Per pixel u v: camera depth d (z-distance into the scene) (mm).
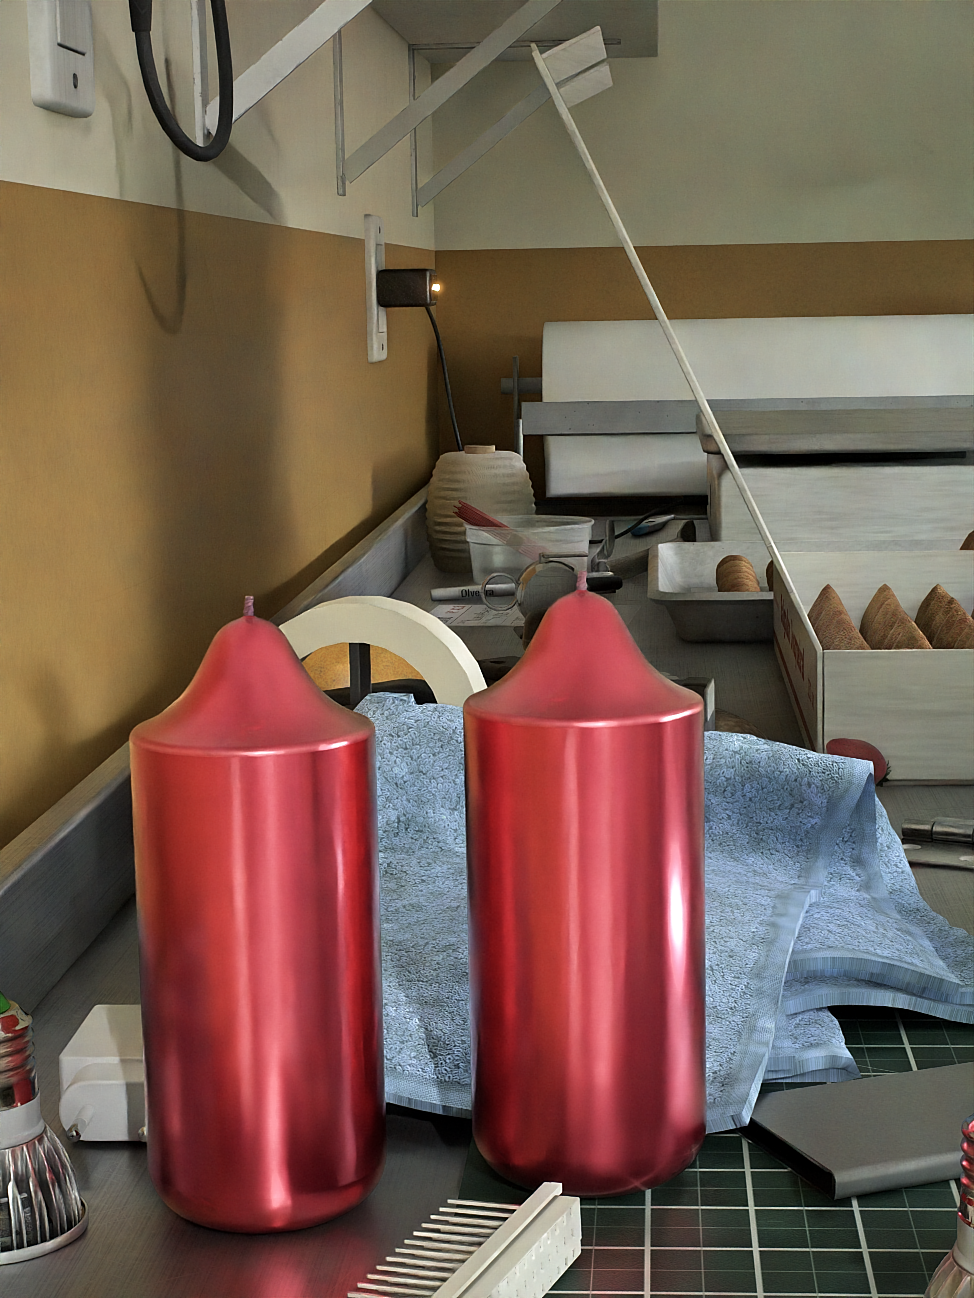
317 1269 562
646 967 576
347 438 1819
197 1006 567
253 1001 564
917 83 2486
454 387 2567
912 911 833
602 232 2531
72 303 967
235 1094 567
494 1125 591
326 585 1464
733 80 2498
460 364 2562
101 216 1019
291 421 1542
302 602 1384
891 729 1081
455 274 2548
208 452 1257
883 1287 537
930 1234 567
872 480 1823
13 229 879
